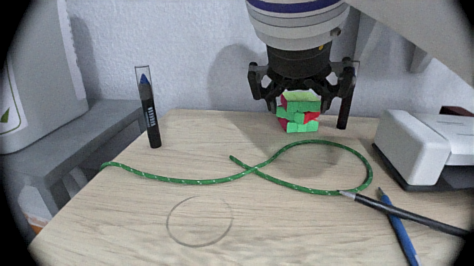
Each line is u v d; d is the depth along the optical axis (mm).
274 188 240
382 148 285
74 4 404
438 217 193
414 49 380
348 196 205
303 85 297
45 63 290
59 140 292
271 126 390
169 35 418
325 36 191
